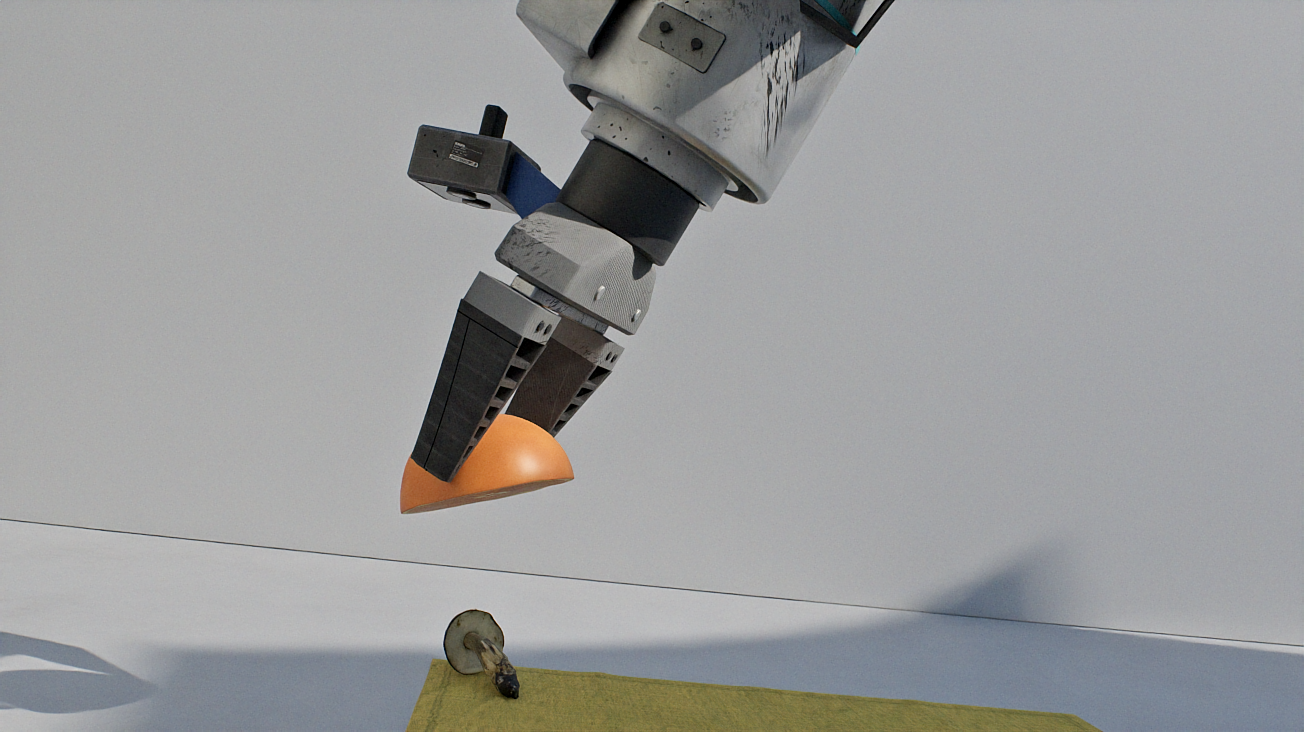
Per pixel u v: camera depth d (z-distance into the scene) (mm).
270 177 1059
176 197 1052
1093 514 1121
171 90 1053
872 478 1103
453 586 967
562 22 477
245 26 1059
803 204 1101
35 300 1039
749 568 1091
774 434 1095
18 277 1038
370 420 1063
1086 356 1123
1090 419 1122
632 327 548
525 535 1074
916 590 1104
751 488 1092
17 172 1040
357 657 693
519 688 661
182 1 1055
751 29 465
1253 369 1137
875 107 1109
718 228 1094
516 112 1079
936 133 1113
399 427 1066
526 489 525
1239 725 763
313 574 948
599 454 1081
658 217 493
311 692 608
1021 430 1116
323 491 1059
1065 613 1117
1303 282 1143
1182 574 1128
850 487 1101
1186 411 1131
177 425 1048
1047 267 1121
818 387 1100
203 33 1056
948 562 1108
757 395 1094
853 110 1107
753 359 1095
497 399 471
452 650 672
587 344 550
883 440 1104
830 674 792
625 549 1081
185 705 559
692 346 1090
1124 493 1124
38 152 1042
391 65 1070
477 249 1074
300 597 850
